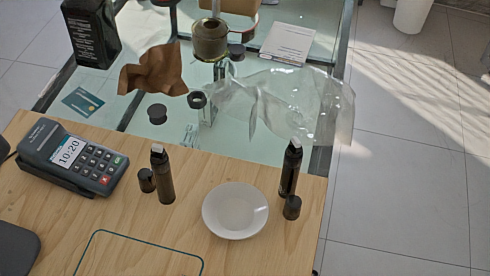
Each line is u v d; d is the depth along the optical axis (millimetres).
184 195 755
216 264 676
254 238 707
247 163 802
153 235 704
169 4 1100
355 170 1931
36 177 765
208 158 806
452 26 2678
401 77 2333
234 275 666
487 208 1812
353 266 1641
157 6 1105
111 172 729
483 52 2320
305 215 737
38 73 2277
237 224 714
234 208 733
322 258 1663
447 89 2290
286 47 1014
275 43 1022
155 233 707
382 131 2081
